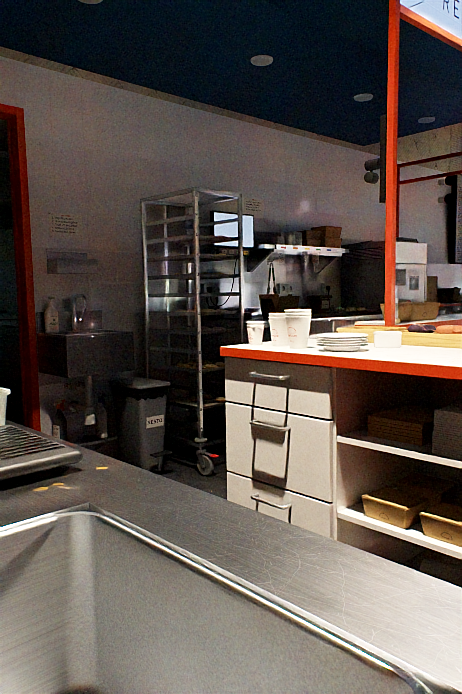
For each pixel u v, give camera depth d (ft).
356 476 6.155
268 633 1.182
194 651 1.372
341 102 13.672
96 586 1.697
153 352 12.954
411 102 13.809
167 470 11.899
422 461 7.077
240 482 6.893
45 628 1.669
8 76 10.511
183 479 11.305
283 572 1.315
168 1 8.876
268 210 15.179
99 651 1.712
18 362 12.432
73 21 9.482
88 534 1.696
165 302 13.101
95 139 11.719
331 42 10.411
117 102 12.012
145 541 1.507
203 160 13.620
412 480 6.232
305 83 12.387
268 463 6.526
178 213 13.212
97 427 11.767
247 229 13.793
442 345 6.300
